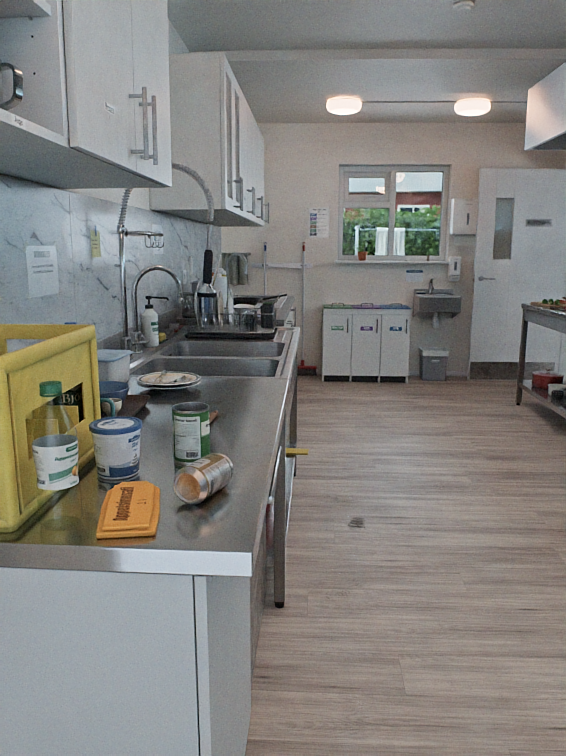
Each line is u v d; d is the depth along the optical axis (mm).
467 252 6119
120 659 917
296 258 6228
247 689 1485
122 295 2339
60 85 1115
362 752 1578
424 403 5240
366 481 3469
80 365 1178
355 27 3364
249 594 1505
